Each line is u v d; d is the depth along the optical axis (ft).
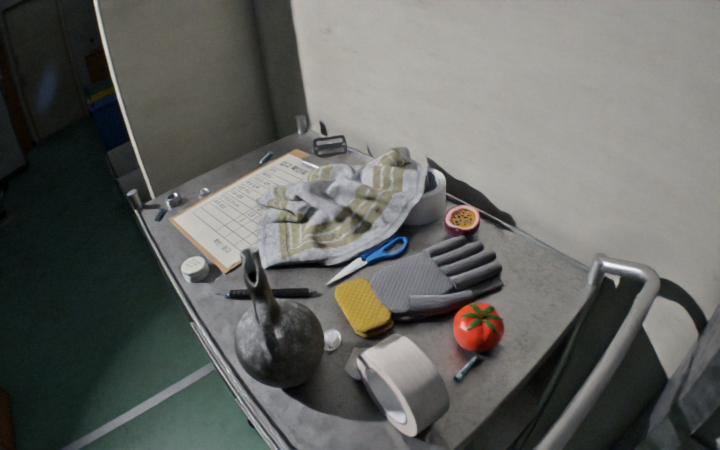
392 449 1.189
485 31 1.682
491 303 1.635
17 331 5.369
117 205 8.431
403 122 2.447
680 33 0.976
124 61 2.668
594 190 1.617
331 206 2.010
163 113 3.098
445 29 1.853
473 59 1.820
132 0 2.466
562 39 1.402
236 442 3.979
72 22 13.146
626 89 1.280
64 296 6.070
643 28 1.092
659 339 1.575
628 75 1.243
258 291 1.185
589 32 1.288
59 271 6.671
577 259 1.854
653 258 1.478
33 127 13.924
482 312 1.401
